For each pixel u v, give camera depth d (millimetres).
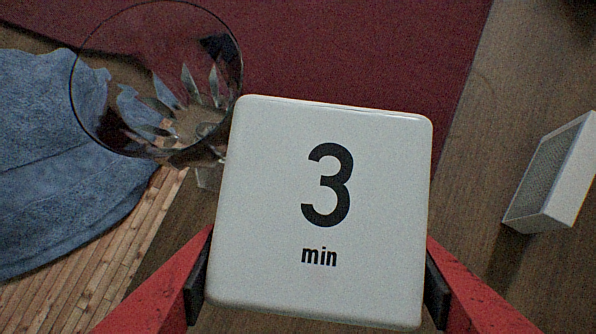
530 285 294
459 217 310
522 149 323
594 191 311
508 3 363
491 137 328
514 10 361
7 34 381
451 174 320
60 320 303
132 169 320
